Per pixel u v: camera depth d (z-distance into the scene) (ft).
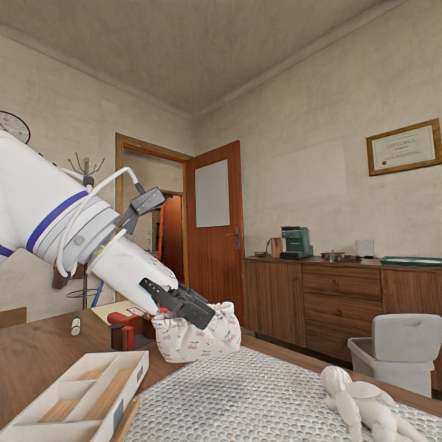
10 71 5.921
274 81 7.762
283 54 7.089
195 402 1.118
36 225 0.762
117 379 1.289
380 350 3.204
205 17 5.801
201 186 9.488
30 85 6.212
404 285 4.056
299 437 0.900
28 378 1.368
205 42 6.550
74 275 5.705
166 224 20.256
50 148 6.438
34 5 5.360
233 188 8.227
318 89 6.717
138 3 5.398
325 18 5.943
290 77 7.355
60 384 1.141
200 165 9.485
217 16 5.786
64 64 6.874
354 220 5.951
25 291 5.794
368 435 0.898
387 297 4.219
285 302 5.617
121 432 0.898
